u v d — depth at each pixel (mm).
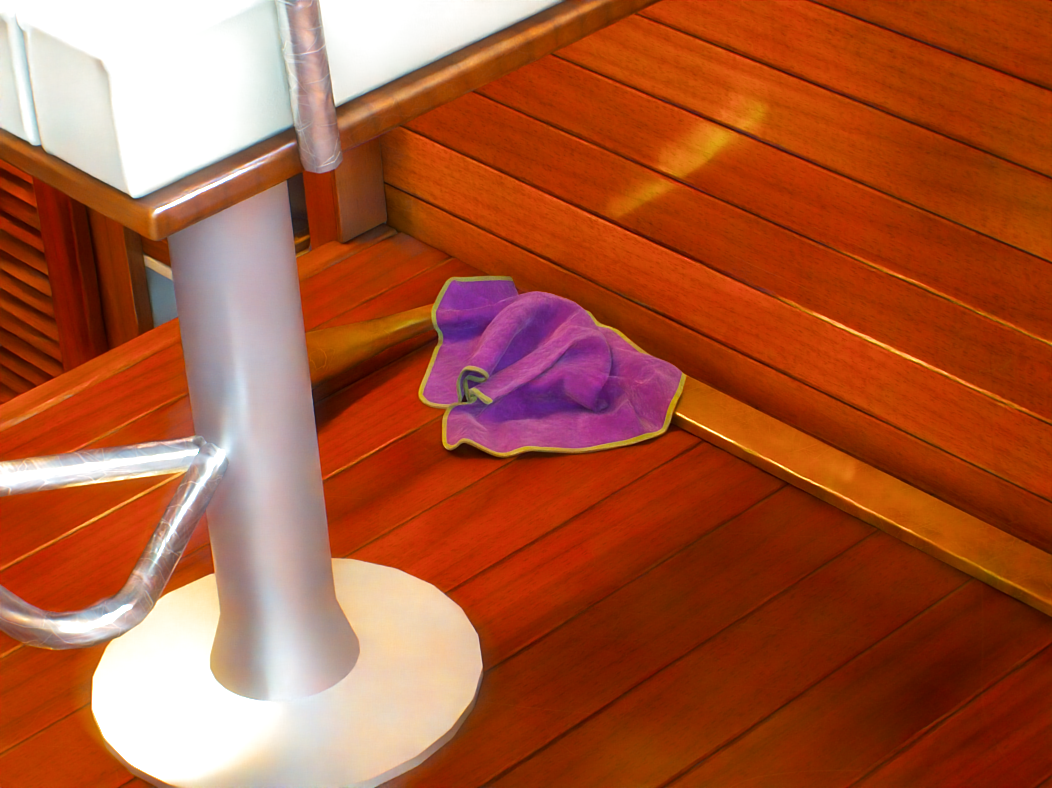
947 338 2175
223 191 1599
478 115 2481
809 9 2141
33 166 1640
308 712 2051
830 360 2280
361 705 2057
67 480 1969
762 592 2166
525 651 2126
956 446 2216
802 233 2245
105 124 1559
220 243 1885
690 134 2293
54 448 2378
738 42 2210
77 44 1547
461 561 2220
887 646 2105
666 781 2000
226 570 2030
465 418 2360
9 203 2995
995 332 2136
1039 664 2079
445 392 2408
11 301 3081
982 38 2029
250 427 1957
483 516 2266
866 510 2222
